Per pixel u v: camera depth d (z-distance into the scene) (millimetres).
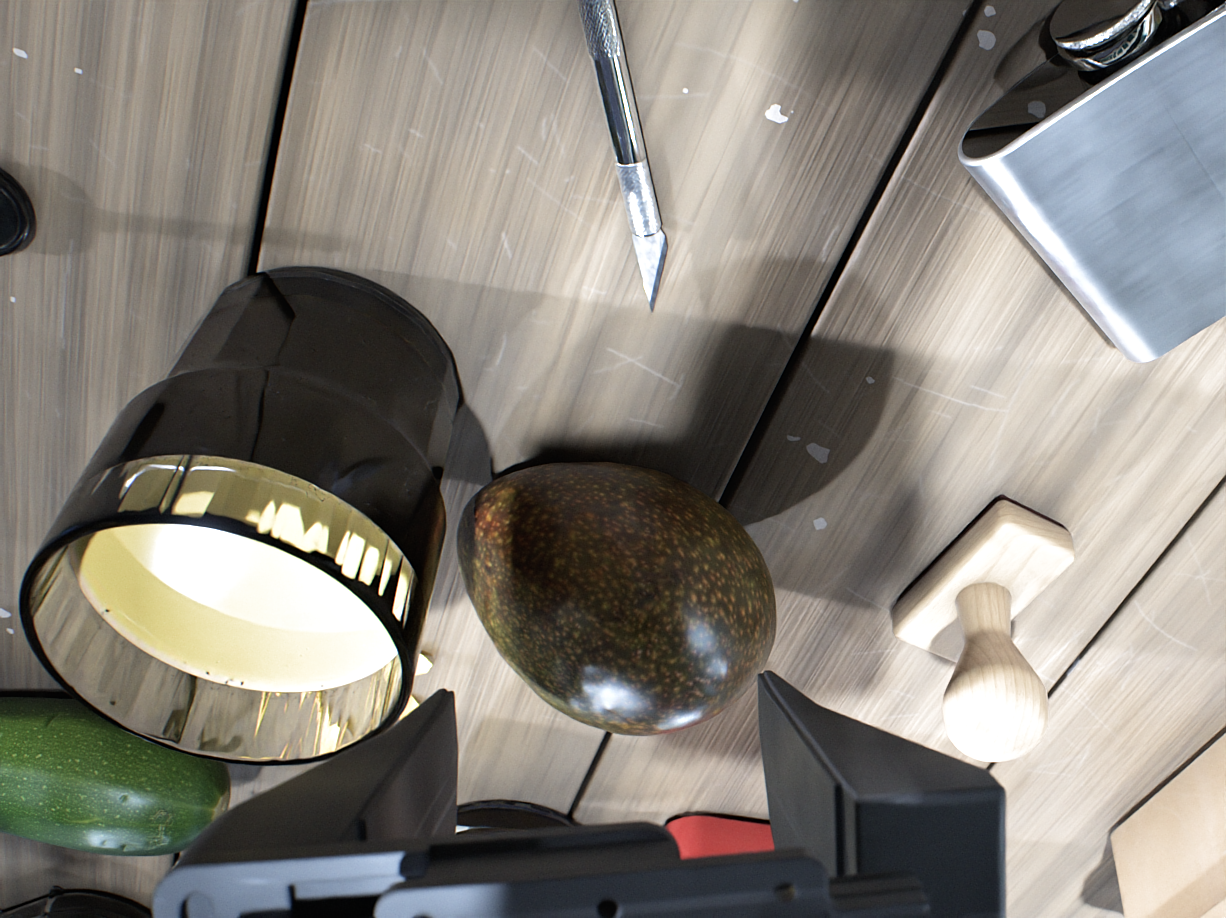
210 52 290
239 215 320
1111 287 338
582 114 315
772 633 384
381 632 318
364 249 332
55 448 361
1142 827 546
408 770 188
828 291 365
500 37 299
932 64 318
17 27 277
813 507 416
